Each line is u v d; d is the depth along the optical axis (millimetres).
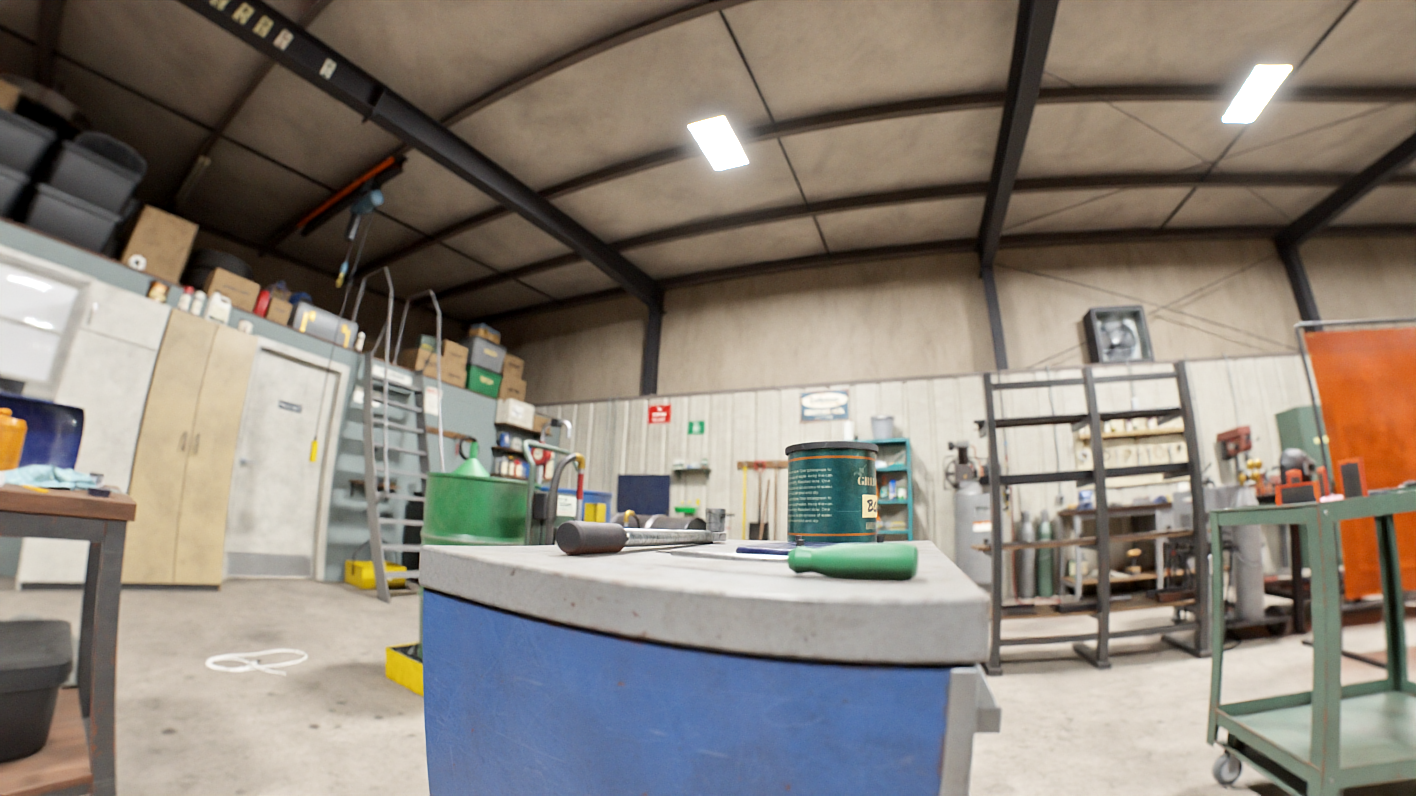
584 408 6978
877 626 253
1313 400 1598
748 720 267
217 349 2446
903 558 322
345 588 3375
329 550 3568
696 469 5959
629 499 6323
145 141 2627
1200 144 3193
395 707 1514
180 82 2229
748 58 3109
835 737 246
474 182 3856
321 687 1490
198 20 1822
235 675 1321
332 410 3778
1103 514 2196
